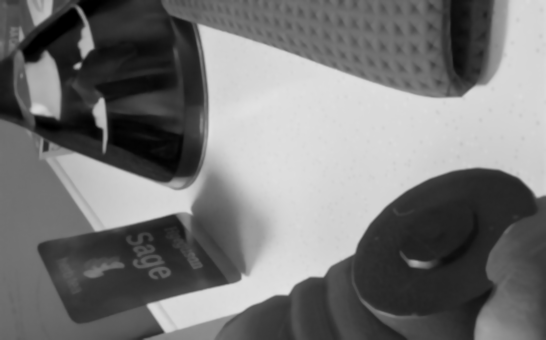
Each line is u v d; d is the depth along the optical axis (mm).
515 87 171
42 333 1543
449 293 53
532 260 50
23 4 500
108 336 1617
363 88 223
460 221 57
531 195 55
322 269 265
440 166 199
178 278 320
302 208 269
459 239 55
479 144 185
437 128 197
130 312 1621
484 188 59
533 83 166
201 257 334
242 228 318
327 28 210
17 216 1431
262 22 240
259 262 310
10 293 1480
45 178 1429
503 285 51
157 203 412
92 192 535
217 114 319
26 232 1450
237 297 337
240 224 319
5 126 1361
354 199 238
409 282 56
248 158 301
